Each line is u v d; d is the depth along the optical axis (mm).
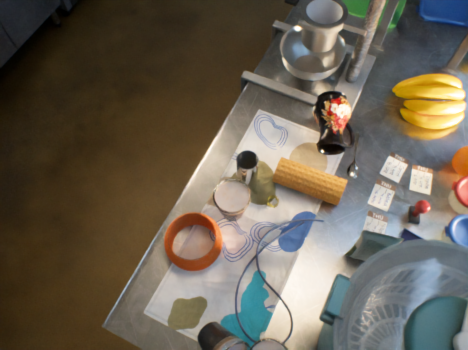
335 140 1069
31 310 1841
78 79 2405
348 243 1021
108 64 2451
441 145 1137
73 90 2371
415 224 1039
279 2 2650
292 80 1244
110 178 2121
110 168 2146
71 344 1776
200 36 2534
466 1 1371
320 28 1048
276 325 940
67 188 2100
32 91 2373
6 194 2092
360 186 1088
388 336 864
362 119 1179
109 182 2111
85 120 2279
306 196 1077
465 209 1055
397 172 1102
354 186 1088
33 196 2084
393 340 860
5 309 1845
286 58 1248
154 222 2012
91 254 1948
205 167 1121
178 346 925
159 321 948
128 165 2152
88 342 1778
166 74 2410
